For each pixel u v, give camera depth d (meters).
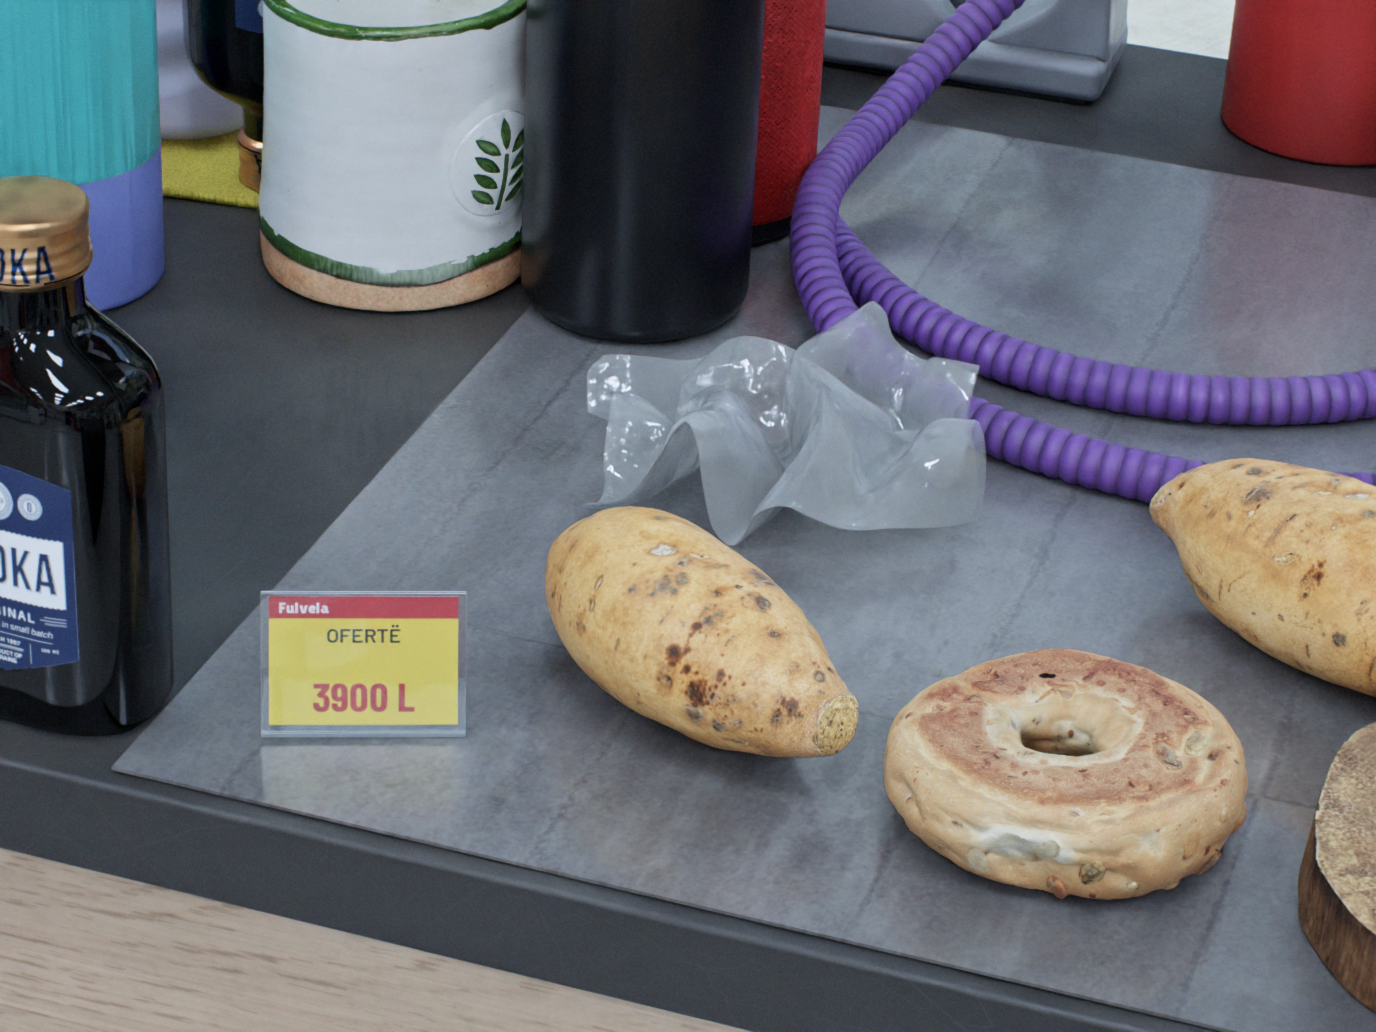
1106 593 0.951
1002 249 1.152
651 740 0.875
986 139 1.236
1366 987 0.786
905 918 0.811
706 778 0.861
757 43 1.046
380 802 0.845
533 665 0.904
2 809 0.864
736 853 0.832
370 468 1.000
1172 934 0.811
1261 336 1.101
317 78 1.055
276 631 0.864
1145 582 0.958
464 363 1.062
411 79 1.052
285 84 1.065
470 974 0.864
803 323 1.094
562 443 1.015
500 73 1.068
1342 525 0.892
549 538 0.965
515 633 0.918
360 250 1.078
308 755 0.862
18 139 1.045
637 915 0.813
